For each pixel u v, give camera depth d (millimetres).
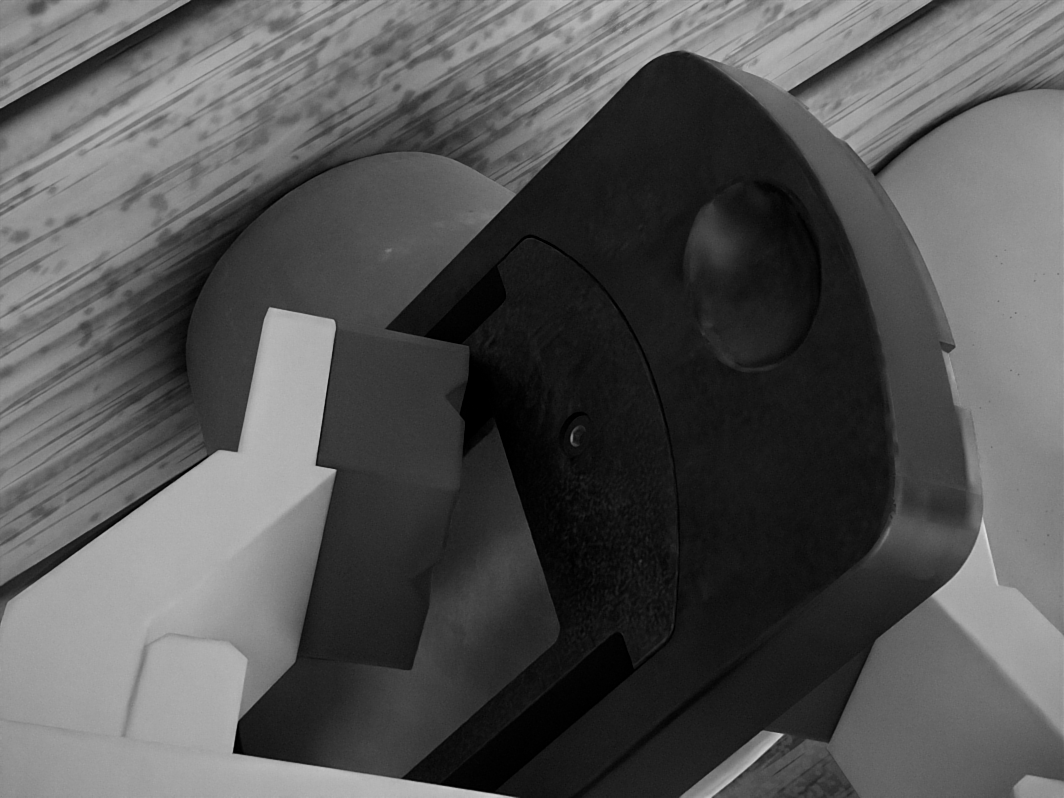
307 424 137
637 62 396
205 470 132
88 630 118
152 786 102
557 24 376
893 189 461
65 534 392
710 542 128
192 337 364
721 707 126
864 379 123
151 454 391
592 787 128
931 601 137
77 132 328
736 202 138
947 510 121
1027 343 425
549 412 143
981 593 138
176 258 360
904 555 120
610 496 135
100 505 393
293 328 145
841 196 132
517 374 147
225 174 353
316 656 146
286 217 355
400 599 142
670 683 126
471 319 157
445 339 157
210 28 330
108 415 377
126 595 121
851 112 449
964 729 136
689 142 142
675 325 137
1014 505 421
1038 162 452
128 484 393
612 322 141
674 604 128
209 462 133
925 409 123
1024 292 430
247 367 342
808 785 570
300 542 135
